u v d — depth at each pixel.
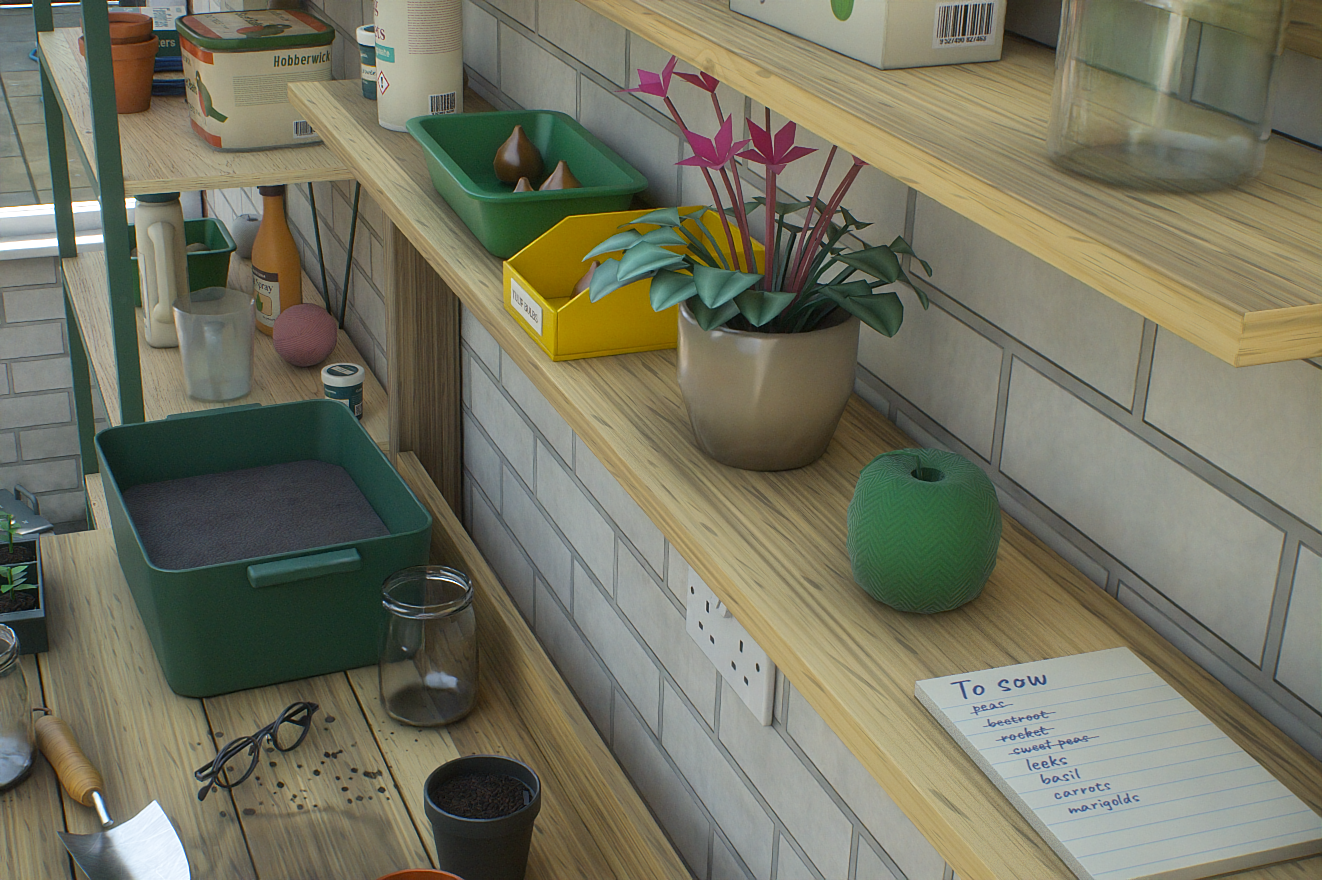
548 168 1.504
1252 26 0.716
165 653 1.656
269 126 2.095
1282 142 0.732
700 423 1.006
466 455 2.035
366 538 1.811
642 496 0.996
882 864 1.177
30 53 7.873
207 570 1.610
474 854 1.396
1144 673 0.807
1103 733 0.762
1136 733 0.763
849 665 0.822
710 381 0.982
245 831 1.495
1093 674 0.805
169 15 2.603
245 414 1.931
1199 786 0.729
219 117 2.074
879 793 1.169
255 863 1.457
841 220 1.119
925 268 0.964
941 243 1.011
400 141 1.621
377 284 2.349
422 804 1.535
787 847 1.320
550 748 1.586
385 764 1.588
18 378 3.727
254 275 2.502
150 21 2.220
